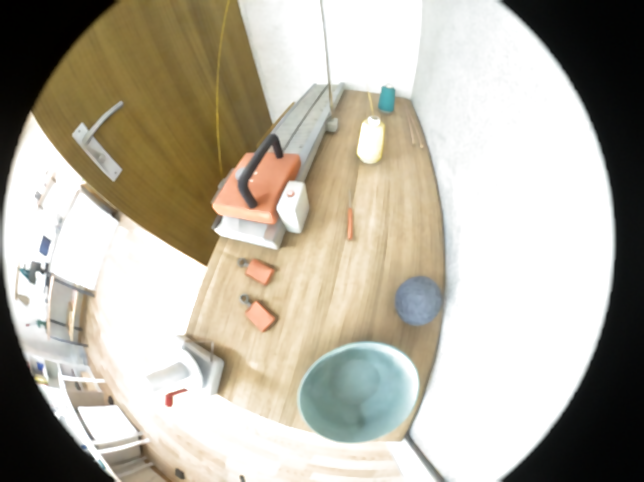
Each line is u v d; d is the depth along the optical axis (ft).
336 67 1.848
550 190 0.165
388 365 0.654
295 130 1.363
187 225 1.948
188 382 0.605
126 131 0.807
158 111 1.031
